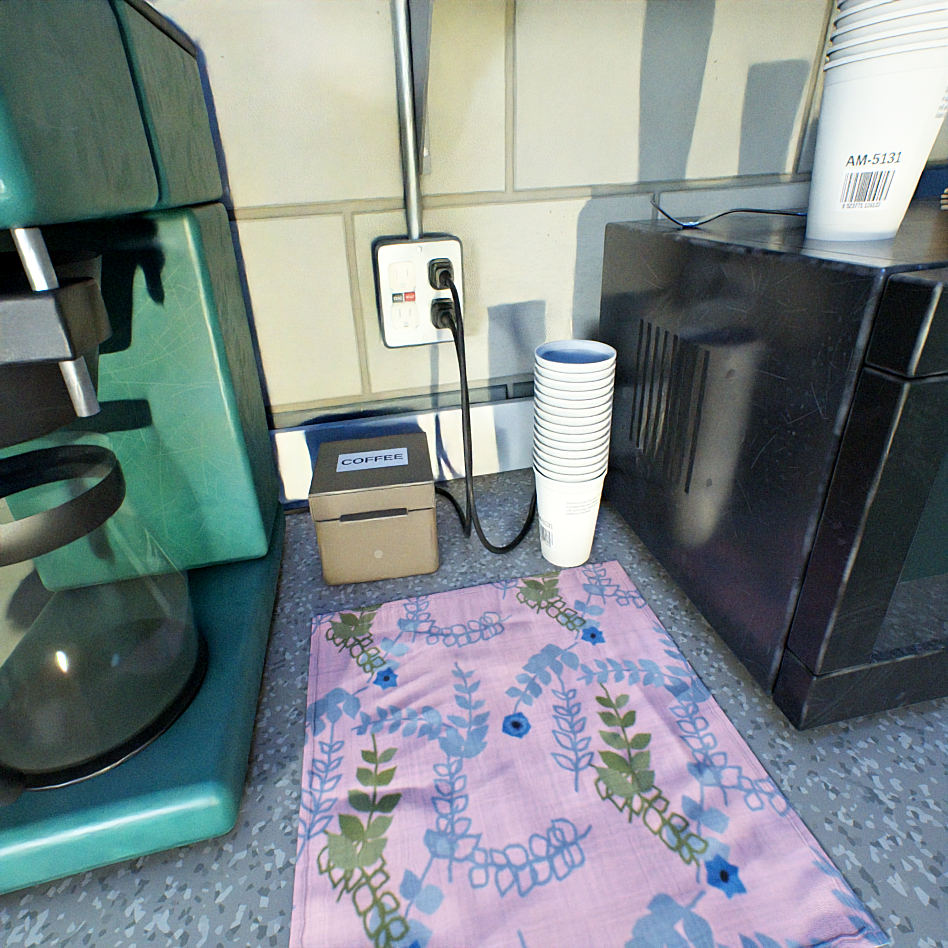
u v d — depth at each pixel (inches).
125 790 13.13
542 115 24.59
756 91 26.15
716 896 12.50
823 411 13.21
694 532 19.28
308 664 19.12
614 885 12.77
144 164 12.35
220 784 13.30
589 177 26.07
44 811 12.82
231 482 19.33
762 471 15.52
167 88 14.70
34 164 8.04
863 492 12.37
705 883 12.73
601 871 13.03
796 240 15.74
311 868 13.37
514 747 15.96
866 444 12.16
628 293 22.10
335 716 17.16
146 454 18.32
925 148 13.98
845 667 14.51
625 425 23.67
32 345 8.66
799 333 13.67
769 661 16.10
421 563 22.77
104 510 12.95
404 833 13.99
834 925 11.99
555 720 16.68
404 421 28.22
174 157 14.59
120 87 11.53
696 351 17.97
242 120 22.34
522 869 13.15
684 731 16.14
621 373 23.50
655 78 24.98
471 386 29.24
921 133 13.71
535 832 13.87
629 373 22.79
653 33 24.25
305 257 24.84
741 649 17.35
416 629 20.31
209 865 13.59
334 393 27.60
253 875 13.34
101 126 10.39
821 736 15.86
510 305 27.73
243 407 19.39
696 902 12.41
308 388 27.22
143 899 13.03
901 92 13.35
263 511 20.83
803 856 13.15
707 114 26.08
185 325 17.01
